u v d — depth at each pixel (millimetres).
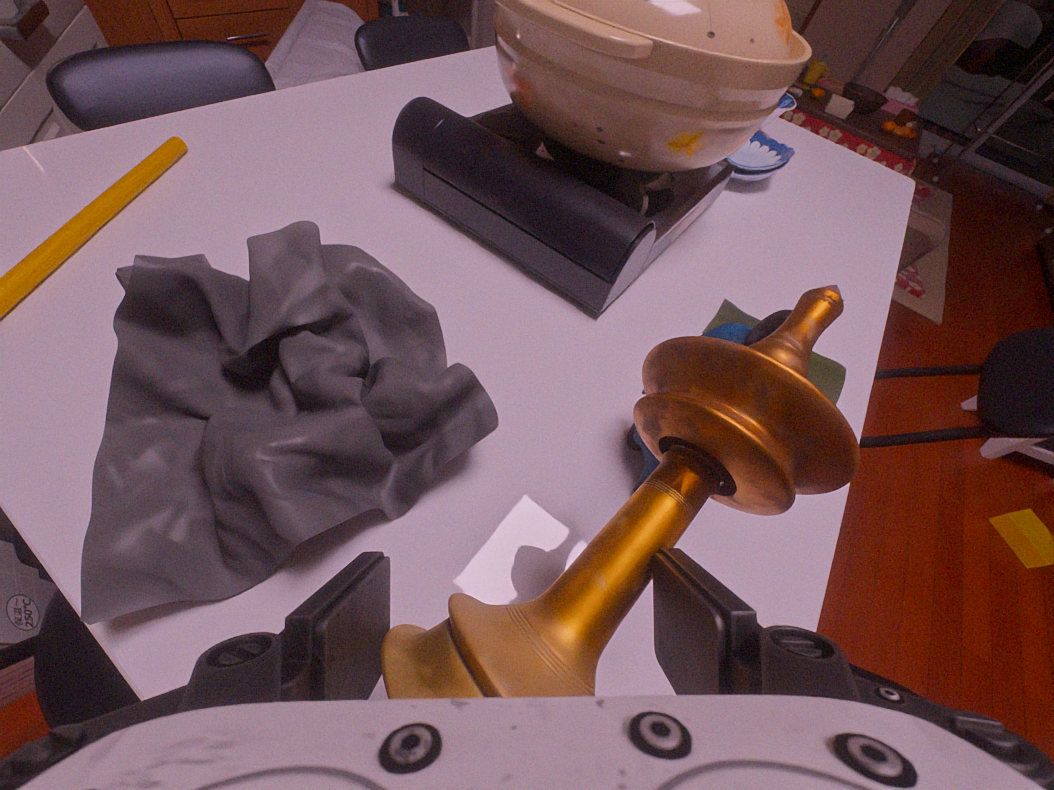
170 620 200
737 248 496
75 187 358
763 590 261
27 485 222
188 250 339
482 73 670
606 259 333
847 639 940
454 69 659
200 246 344
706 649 79
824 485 117
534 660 95
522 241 373
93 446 239
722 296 434
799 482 119
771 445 107
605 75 301
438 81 621
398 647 101
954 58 2851
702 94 302
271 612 209
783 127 785
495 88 644
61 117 843
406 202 430
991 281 2125
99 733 54
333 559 228
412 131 382
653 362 137
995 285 2107
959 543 1147
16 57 747
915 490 1228
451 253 396
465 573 236
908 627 982
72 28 920
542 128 373
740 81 299
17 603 571
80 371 264
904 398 1461
